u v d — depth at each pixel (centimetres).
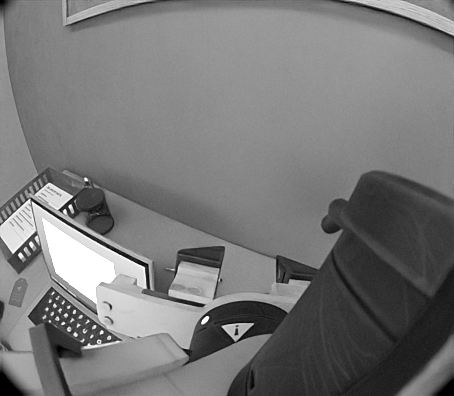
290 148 43.4
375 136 35.0
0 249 55.3
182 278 14.2
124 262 33.7
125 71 50.1
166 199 67.5
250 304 11.4
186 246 62.7
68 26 49.7
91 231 35.1
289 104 39.1
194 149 53.4
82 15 43.2
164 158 59.2
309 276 15.1
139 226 67.6
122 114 57.9
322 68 33.4
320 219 48.3
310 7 28.8
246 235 60.6
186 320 12.1
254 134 45.1
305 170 44.3
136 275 33.5
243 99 42.3
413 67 26.4
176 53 42.6
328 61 32.4
